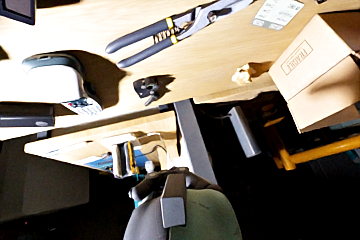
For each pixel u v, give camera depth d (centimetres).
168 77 38.7
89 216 348.4
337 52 30.4
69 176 141.5
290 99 41.7
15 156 124.5
